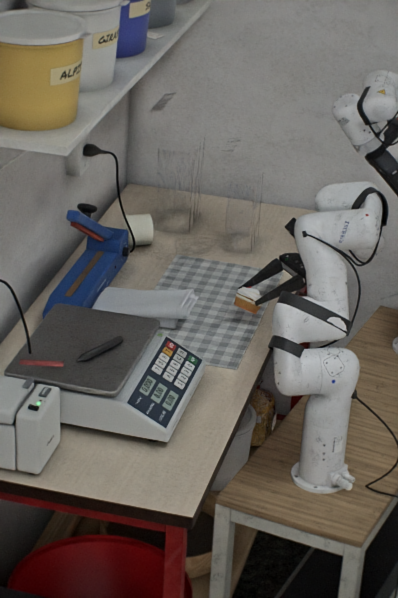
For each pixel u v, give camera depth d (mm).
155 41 3464
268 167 4143
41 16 2955
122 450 2986
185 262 3770
